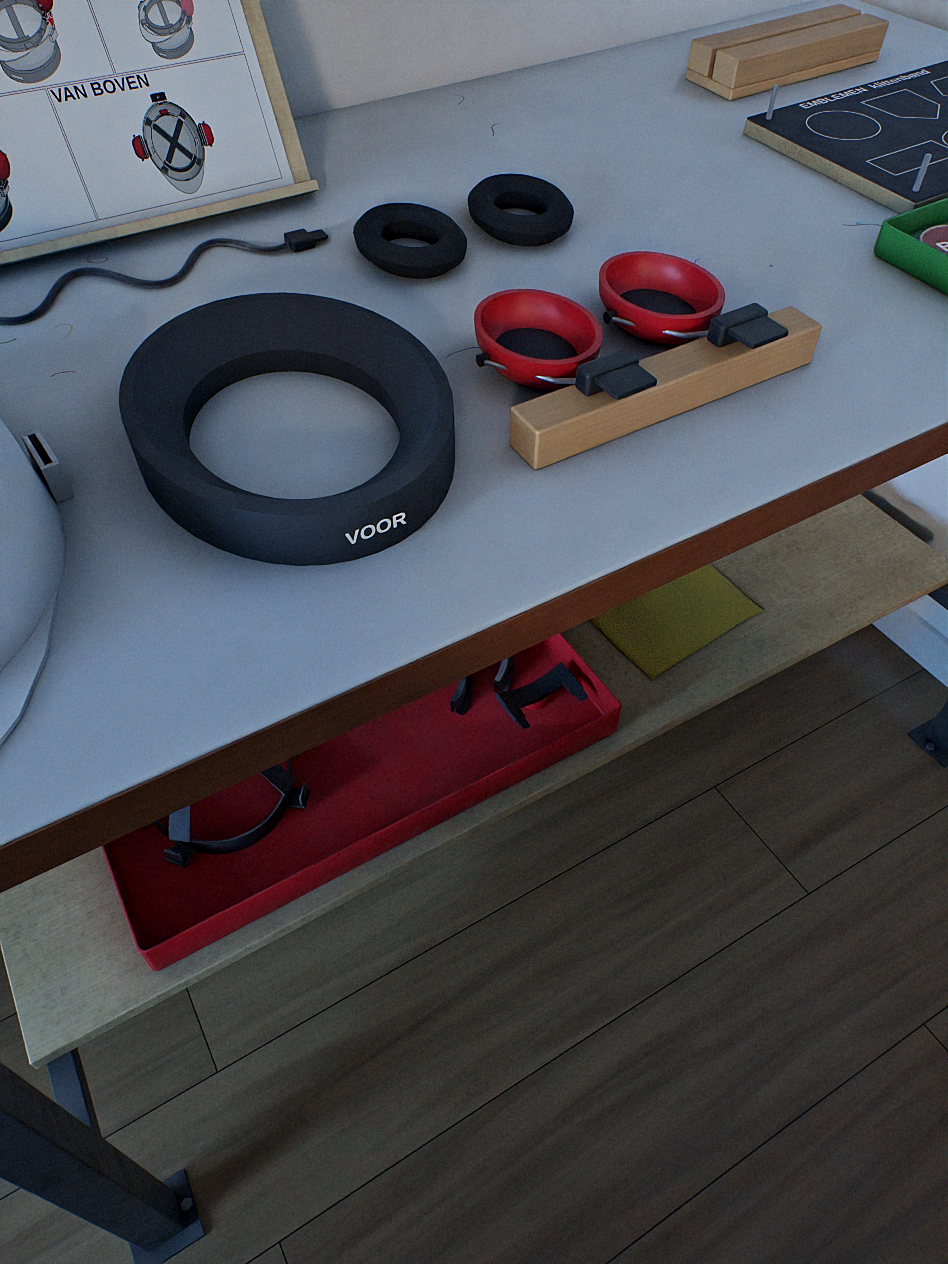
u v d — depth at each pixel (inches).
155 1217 35.06
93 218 27.42
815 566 48.94
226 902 36.43
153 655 17.48
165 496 19.42
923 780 52.15
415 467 18.88
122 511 20.15
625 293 25.42
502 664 43.09
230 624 17.99
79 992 34.34
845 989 44.51
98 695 16.85
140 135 27.38
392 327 22.32
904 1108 41.16
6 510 17.16
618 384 20.37
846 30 36.23
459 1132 40.44
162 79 27.25
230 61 27.91
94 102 26.66
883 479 22.47
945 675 56.18
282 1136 40.37
